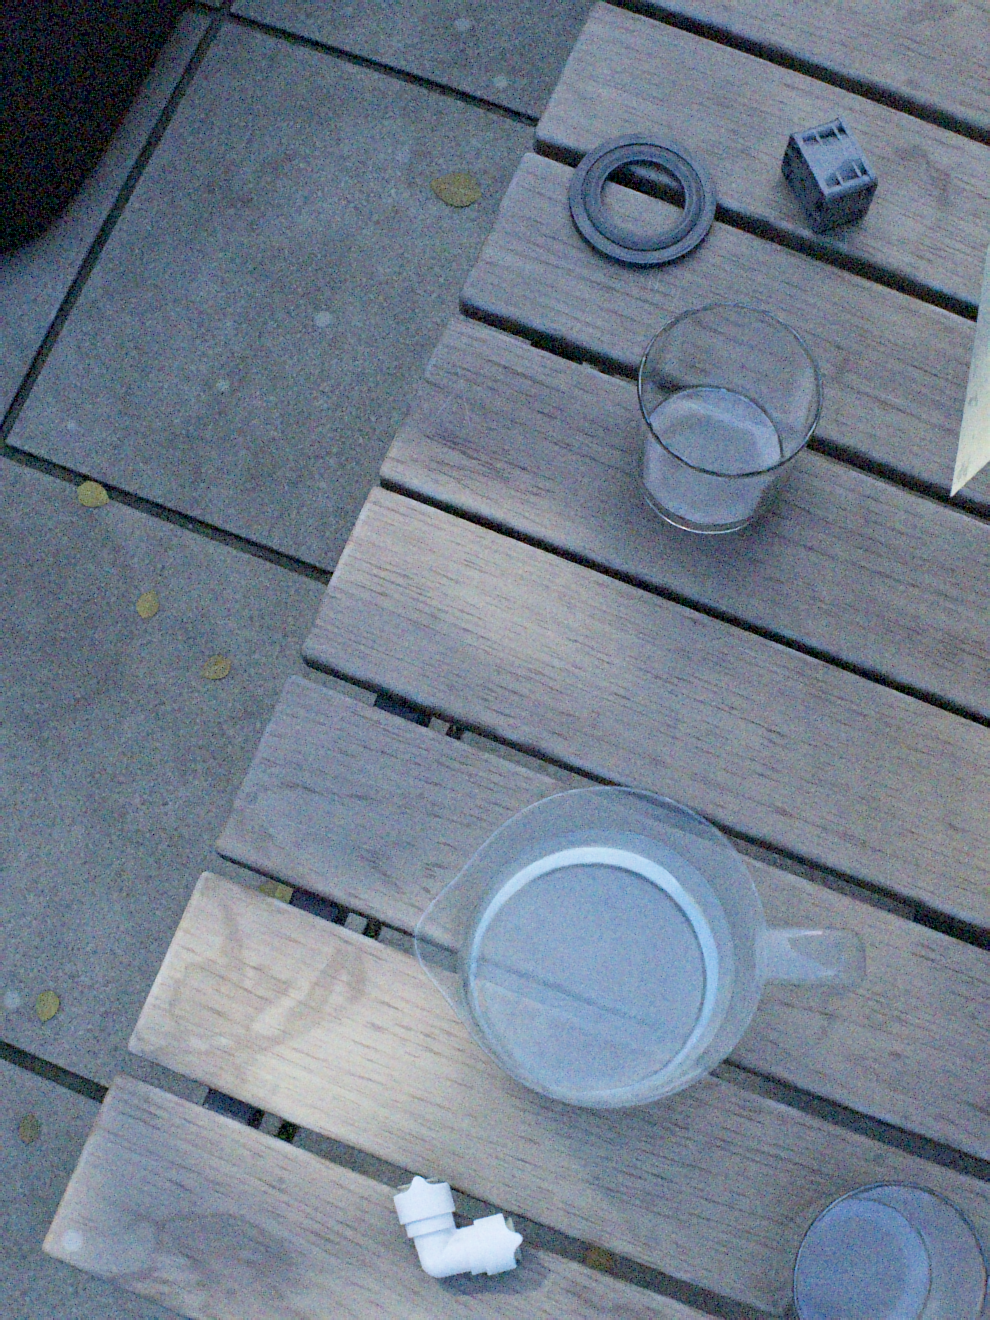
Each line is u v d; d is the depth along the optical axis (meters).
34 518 1.717
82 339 1.757
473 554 0.943
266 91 1.820
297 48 1.831
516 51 1.833
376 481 1.728
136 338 1.758
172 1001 0.891
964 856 0.911
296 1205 0.870
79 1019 1.614
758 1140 0.879
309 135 1.809
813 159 0.952
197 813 1.657
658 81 1.006
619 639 0.934
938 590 0.942
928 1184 0.875
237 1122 0.881
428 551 0.943
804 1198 0.873
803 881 0.908
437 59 1.830
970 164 0.997
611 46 1.011
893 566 0.944
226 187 1.795
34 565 1.707
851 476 0.955
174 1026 0.889
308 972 0.895
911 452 0.958
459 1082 0.884
